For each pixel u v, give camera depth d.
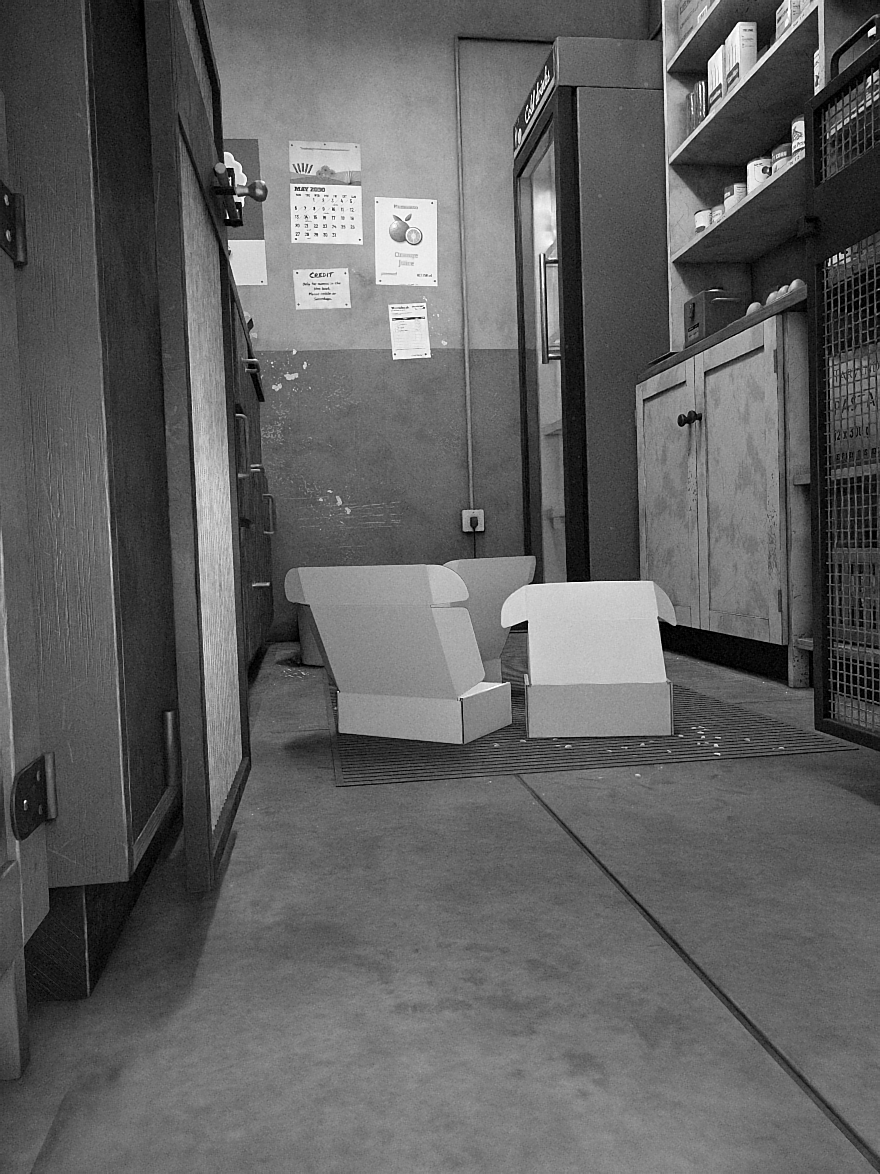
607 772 1.319
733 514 2.201
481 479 3.511
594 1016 0.643
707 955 0.731
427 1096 0.557
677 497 2.528
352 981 0.708
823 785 1.211
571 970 0.714
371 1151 0.508
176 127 0.702
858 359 1.782
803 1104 0.536
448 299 3.465
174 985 0.712
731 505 2.210
